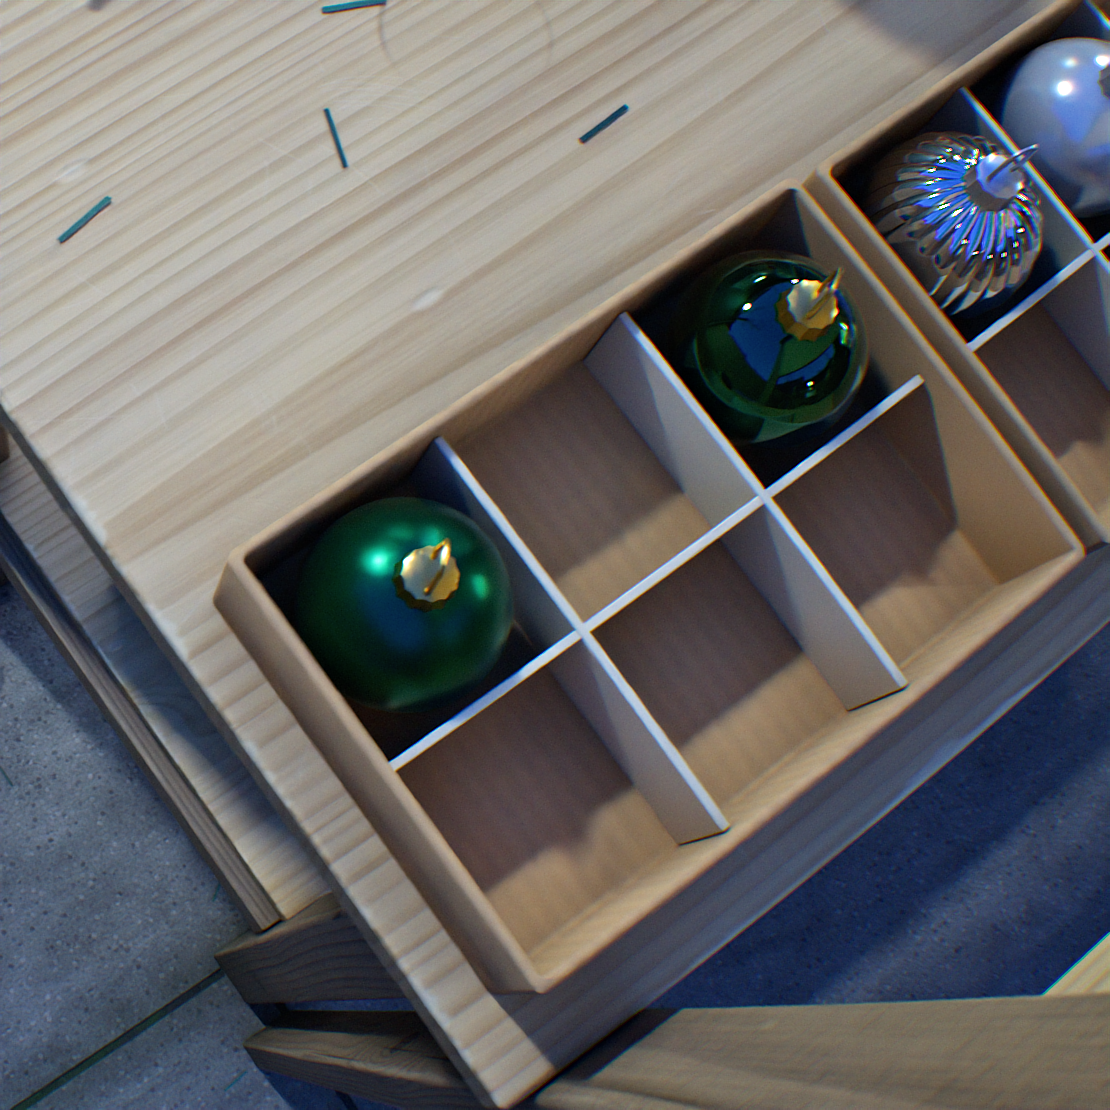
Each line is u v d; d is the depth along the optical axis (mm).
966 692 510
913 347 491
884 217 504
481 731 505
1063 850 1298
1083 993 265
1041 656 513
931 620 513
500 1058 484
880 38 572
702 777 501
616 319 502
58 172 558
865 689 488
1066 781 1313
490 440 529
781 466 526
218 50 570
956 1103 262
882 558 518
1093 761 1317
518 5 575
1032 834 1302
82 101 565
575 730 505
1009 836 1302
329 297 546
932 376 490
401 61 569
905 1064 297
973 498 504
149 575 523
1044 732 1324
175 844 1311
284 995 1040
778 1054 359
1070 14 542
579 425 530
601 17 573
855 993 1273
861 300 502
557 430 530
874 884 1295
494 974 470
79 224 553
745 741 504
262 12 574
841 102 565
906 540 520
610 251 550
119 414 536
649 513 523
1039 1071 249
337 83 566
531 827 498
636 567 518
